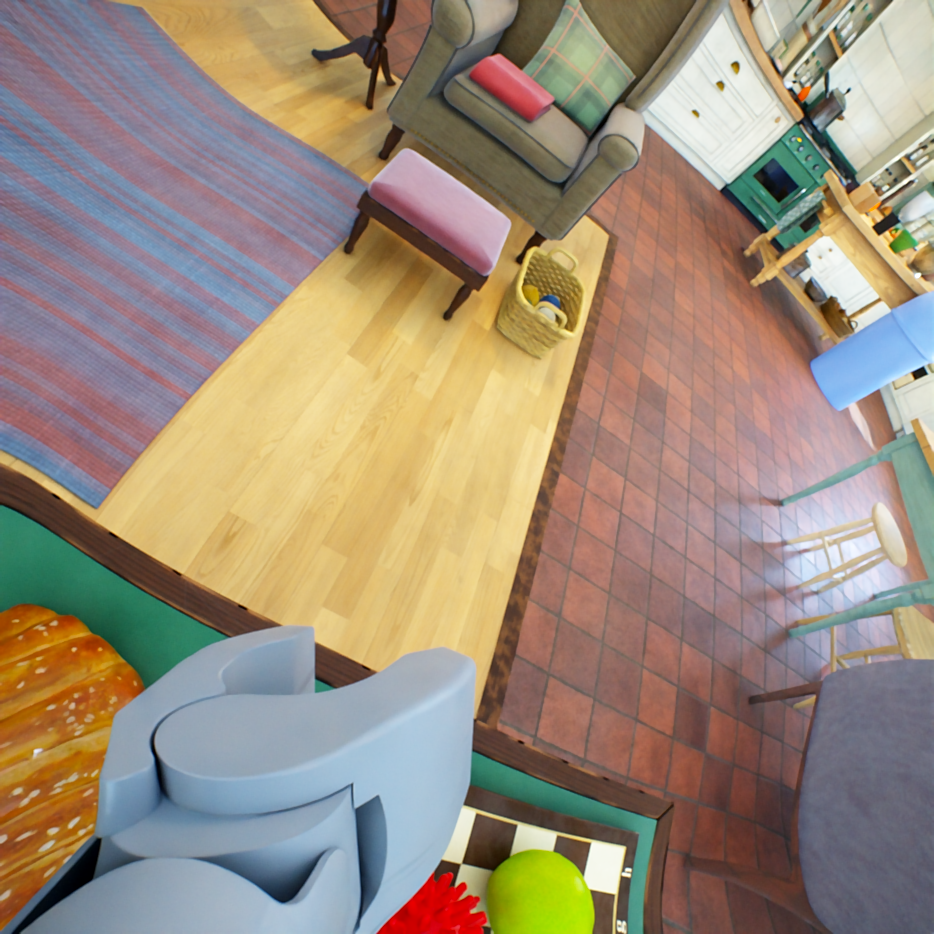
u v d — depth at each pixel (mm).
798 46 4063
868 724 1210
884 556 1993
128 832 106
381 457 1302
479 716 1148
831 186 3246
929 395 4656
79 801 214
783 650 1922
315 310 1389
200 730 129
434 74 1519
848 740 1211
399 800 148
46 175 1117
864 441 3855
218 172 1403
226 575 995
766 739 1656
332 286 1459
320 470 1196
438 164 2052
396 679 168
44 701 210
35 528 275
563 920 263
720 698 1607
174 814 111
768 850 1446
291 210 1493
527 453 1603
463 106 1580
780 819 1534
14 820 205
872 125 4456
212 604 316
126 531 926
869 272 3268
